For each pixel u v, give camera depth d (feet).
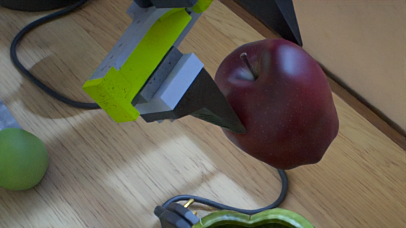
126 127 3.592
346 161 3.445
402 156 3.443
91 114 3.639
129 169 3.483
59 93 3.708
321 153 2.416
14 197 3.447
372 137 3.497
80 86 3.721
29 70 3.787
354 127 3.527
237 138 2.332
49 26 3.917
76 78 3.746
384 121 3.628
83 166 3.504
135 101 2.101
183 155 3.503
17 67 3.801
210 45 3.796
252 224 2.989
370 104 3.637
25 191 3.458
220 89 2.319
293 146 2.362
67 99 3.662
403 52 3.267
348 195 3.364
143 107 2.152
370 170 3.417
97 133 3.585
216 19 3.874
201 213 3.359
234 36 3.815
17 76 3.774
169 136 3.556
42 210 3.407
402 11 3.135
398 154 3.449
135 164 3.494
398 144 3.475
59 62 3.800
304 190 3.387
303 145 2.370
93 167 3.499
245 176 3.435
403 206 3.326
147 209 3.382
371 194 3.361
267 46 2.318
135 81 2.083
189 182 3.435
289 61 2.278
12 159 3.308
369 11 3.285
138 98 2.105
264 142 2.330
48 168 3.509
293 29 2.358
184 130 3.567
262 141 2.327
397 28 3.213
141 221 3.356
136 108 2.171
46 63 3.802
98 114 3.636
